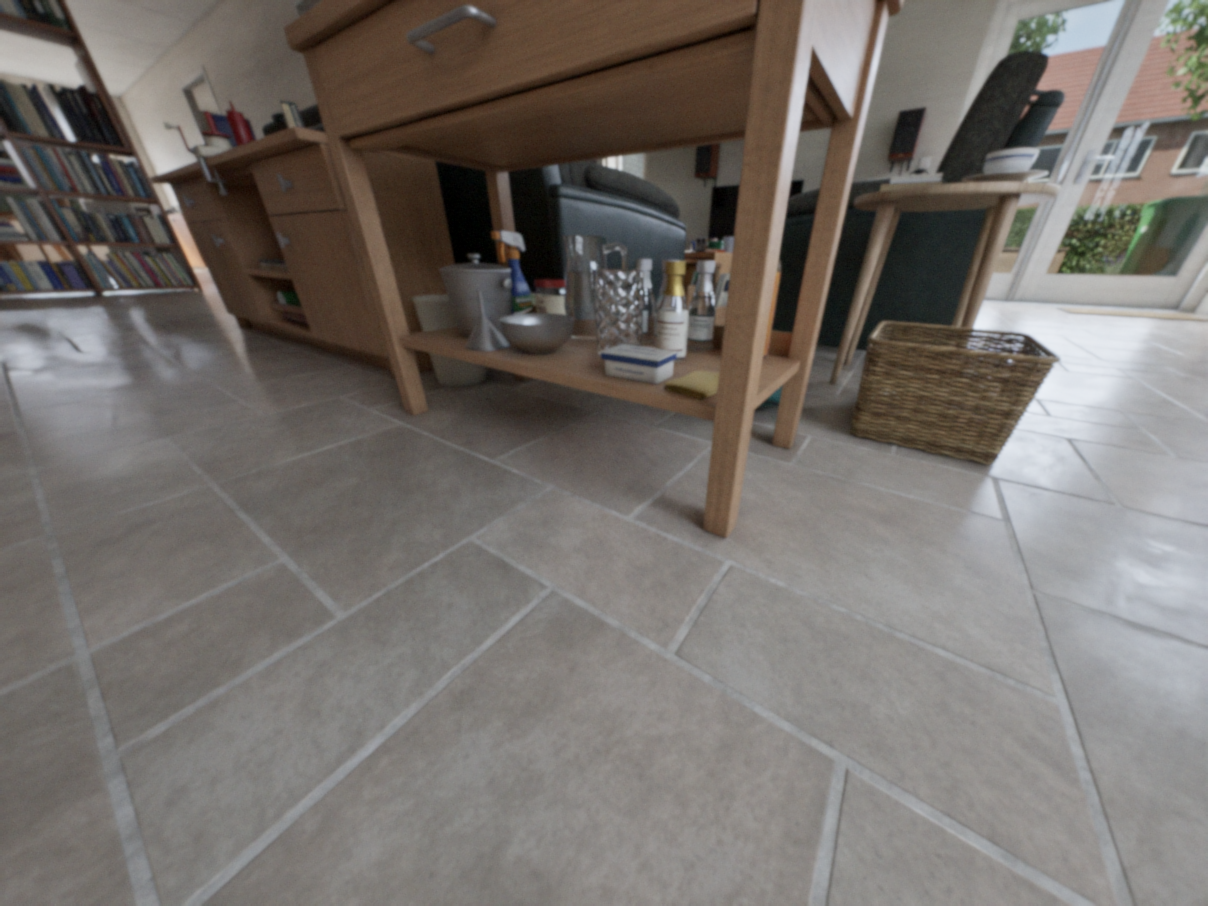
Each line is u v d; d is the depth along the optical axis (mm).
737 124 625
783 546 551
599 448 820
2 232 2714
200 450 788
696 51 378
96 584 475
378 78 601
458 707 352
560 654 399
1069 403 1114
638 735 333
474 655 398
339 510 614
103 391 1097
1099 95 2922
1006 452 828
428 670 382
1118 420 1000
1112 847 276
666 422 951
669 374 625
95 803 290
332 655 395
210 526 575
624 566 512
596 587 479
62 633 415
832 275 1542
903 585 489
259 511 609
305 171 1039
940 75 3163
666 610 450
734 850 270
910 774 311
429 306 1055
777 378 633
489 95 512
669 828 280
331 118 703
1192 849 275
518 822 282
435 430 891
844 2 417
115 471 712
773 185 369
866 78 554
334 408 1005
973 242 1293
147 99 6153
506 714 347
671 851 269
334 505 626
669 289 668
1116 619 449
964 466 769
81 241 2970
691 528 585
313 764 312
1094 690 374
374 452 791
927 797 298
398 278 1173
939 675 385
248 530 568
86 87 2833
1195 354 1706
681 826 281
